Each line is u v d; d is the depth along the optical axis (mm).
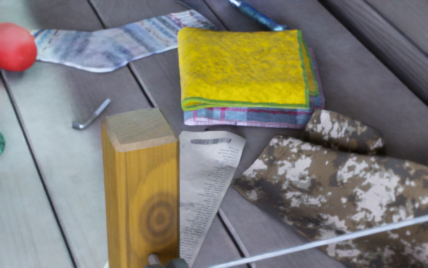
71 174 1073
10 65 1222
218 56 1231
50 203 1050
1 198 1035
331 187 1034
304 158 1062
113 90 1222
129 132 571
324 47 1323
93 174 1074
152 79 1245
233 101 1163
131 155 562
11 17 1383
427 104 1249
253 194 1042
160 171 575
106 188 605
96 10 1410
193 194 1045
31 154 1126
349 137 1076
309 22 1384
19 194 1041
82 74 1254
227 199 1039
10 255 960
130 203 580
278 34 1286
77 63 1266
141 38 1326
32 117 1168
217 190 1051
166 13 1400
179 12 1387
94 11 1422
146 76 1251
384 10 1312
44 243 975
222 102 1161
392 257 956
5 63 1223
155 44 1312
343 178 1030
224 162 1093
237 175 1075
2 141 1108
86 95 1211
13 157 1098
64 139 1130
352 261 955
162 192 584
